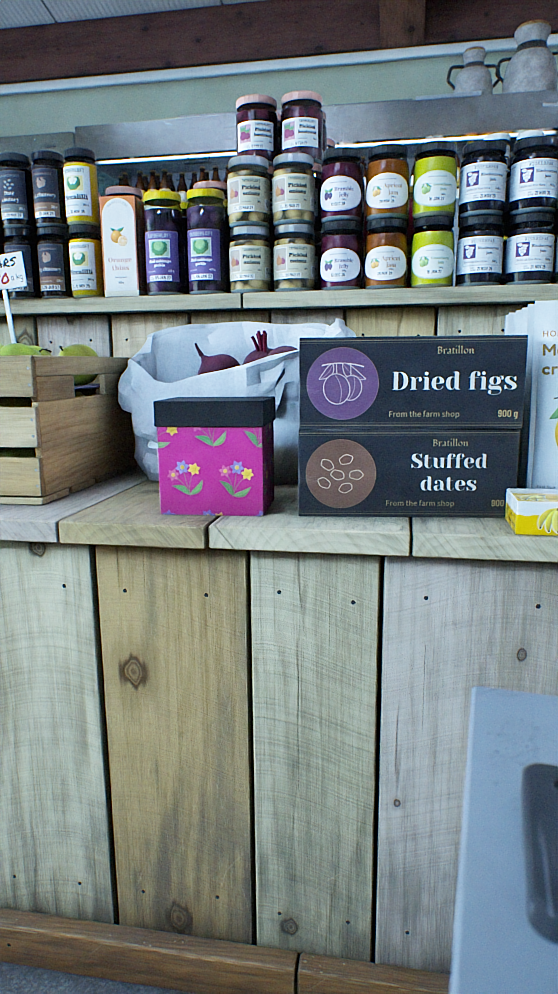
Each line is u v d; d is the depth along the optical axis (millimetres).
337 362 753
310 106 1121
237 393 948
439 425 756
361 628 765
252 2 3884
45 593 831
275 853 844
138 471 1135
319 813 822
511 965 179
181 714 832
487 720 301
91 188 1146
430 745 778
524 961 180
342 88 3951
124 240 1145
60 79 4198
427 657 758
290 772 818
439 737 774
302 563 763
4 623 850
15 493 867
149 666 827
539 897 188
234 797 842
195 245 1117
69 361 923
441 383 747
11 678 864
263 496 789
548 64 3134
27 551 824
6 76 4221
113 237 1146
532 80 3140
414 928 829
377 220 1060
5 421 849
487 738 286
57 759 876
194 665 816
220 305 1116
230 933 884
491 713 307
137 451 1055
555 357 772
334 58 3893
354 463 772
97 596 833
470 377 743
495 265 1045
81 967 893
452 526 735
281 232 1092
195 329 1117
